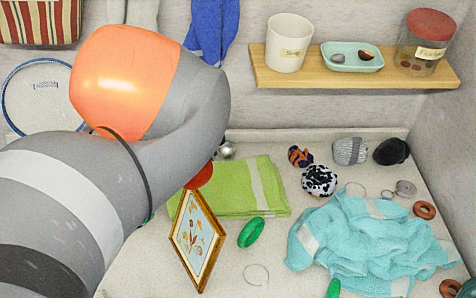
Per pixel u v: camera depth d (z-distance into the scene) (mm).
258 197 1187
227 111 591
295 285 1072
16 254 379
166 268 1067
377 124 1379
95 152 463
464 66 1161
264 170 1242
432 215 1222
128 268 1058
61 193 426
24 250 384
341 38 1176
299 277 1085
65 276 395
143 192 491
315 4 1108
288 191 1239
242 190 1195
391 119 1372
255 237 1127
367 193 1260
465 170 1163
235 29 1056
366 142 1295
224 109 581
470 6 1137
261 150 1320
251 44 1151
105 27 567
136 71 546
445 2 1144
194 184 874
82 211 431
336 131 1345
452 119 1207
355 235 1093
